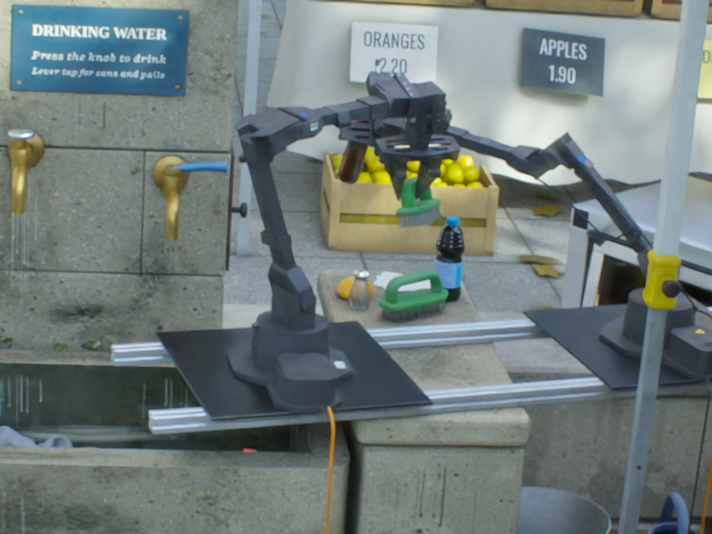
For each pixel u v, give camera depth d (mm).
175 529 3046
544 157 3286
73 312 3431
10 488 2985
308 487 3050
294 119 2908
